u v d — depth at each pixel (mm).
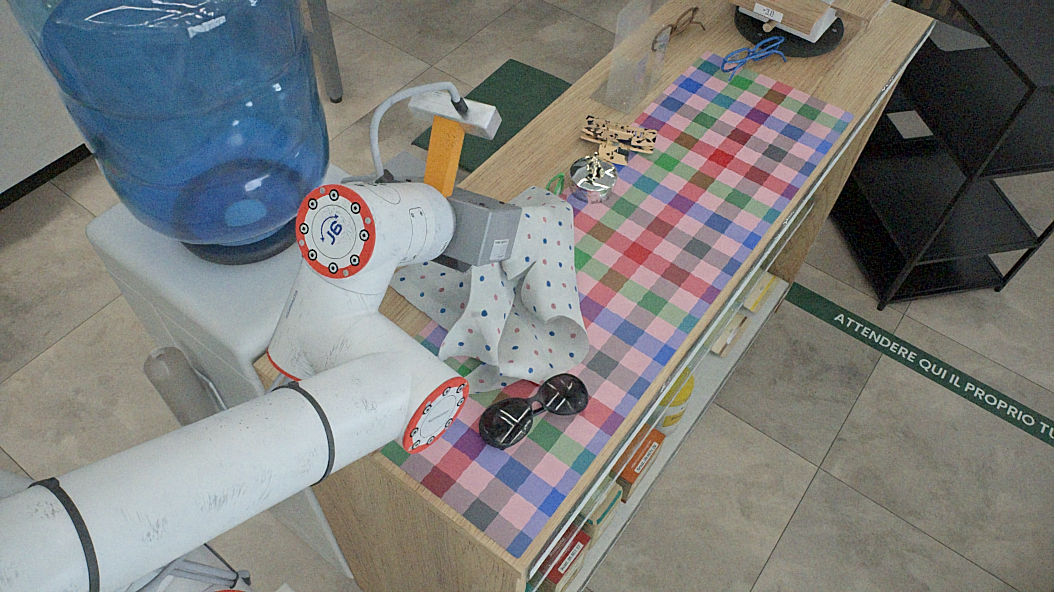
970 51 2085
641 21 3029
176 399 1115
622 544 1796
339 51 2849
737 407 2022
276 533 1782
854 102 1295
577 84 1297
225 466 492
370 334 665
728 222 1121
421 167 1877
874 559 1796
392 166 1881
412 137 2589
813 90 1310
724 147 1216
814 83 1321
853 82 1327
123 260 1014
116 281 1115
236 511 499
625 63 1335
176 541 464
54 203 2357
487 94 2052
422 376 642
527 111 2009
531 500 861
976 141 1868
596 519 1520
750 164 1195
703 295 1041
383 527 1108
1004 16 1727
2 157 2190
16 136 2192
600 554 1640
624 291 1040
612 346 987
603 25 3005
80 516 420
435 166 763
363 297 674
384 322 683
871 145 2317
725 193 1156
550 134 1221
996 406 2051
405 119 2641
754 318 2022
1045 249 2391
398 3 3042
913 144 2326
